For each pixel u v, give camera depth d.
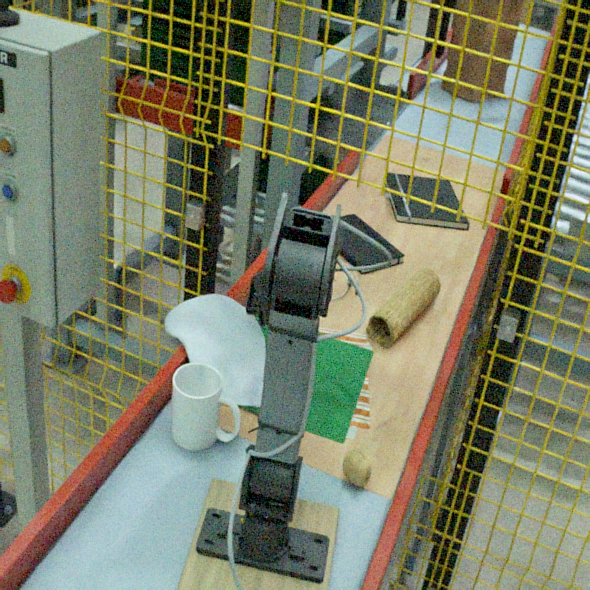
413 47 7.390
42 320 1.410
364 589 1.017
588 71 1.191
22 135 1.261
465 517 1.618
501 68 3.017
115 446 1.181
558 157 1.252
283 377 0.974
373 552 1.134
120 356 2.763
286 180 2.228
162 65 2.455
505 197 1.319
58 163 1.293
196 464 1.226
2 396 2.699
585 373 2.797
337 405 1.385
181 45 2.414
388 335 1.574
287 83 2.111
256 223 3.465
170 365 1.341
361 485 1.224
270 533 1.039
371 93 1.334
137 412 1.233
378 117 2.651
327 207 2.031
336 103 2.705
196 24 1.413
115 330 2.995
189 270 1.643
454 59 2.966
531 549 2.473
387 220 2.021
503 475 2.744
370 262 1.787
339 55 2.429
